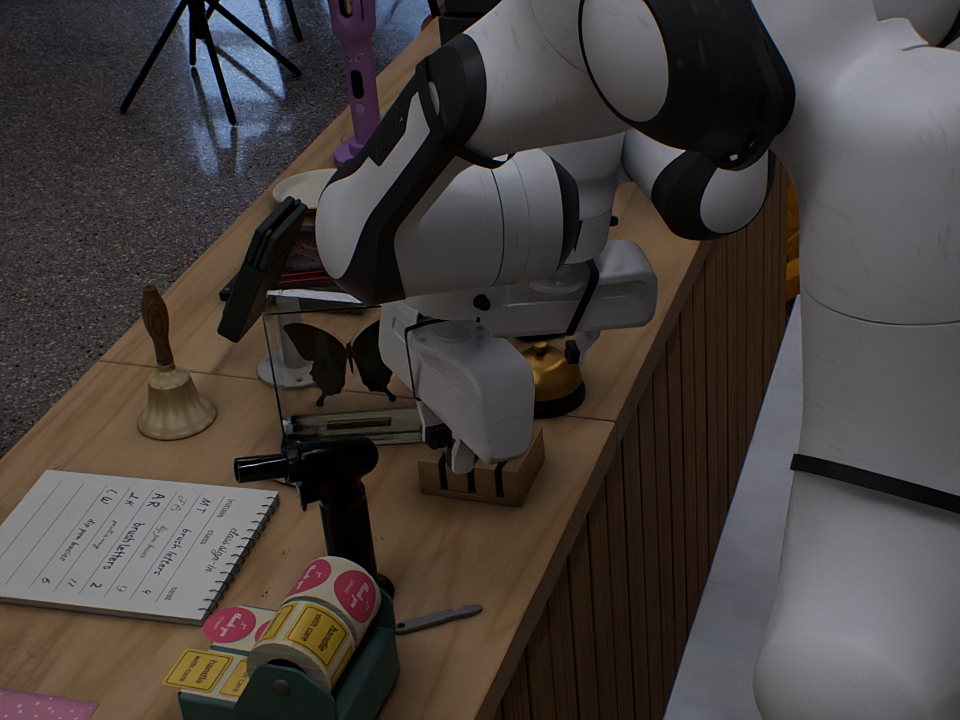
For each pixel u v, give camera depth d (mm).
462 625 1407
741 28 722
